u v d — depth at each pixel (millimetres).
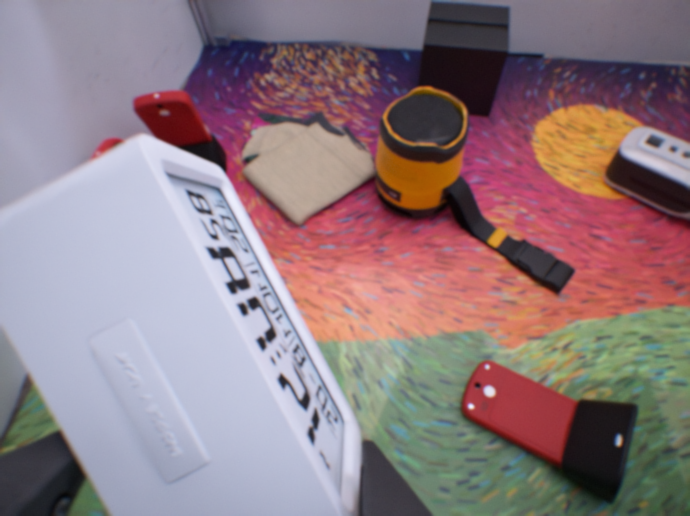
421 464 381
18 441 404
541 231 499
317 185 525
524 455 382
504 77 636
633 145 487
